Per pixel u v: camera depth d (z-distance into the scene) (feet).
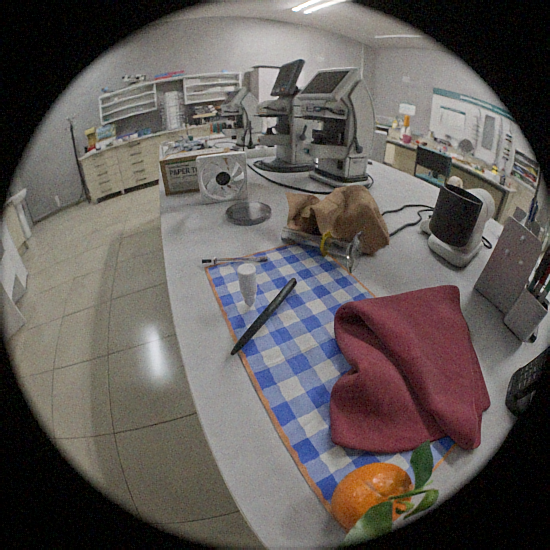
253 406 0.623
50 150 6.995
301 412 0.605
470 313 0.874
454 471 0.365
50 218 8.872
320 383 0.680
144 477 1.796
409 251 1.276
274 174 2.439
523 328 0.663
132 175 9.479
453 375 0.605
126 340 3.506
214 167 1.642
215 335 0.826
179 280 1.062
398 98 12.361
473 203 0.812
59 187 8.633
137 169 9.440
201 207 1.735
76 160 7.924
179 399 2.806
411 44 7.894
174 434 2.389
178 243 1.322
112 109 7.979
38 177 7.314
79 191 9.591
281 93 2.098
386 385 0.566
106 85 6.819
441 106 9.650
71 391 2.502
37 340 3.083
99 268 5.120
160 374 3.085
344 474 0.447
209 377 0.693
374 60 11.902
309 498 0.400
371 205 1.193
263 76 9.638
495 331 0.769
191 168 1.890
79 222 7.712
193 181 1.975
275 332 0.838
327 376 0.699
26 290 4.262
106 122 7.896
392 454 0.473
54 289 4.399
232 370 0.717
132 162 9.095
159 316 3.991
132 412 2.524
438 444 0.461
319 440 0.535
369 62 11.947
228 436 0.544
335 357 0.753
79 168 8.293
